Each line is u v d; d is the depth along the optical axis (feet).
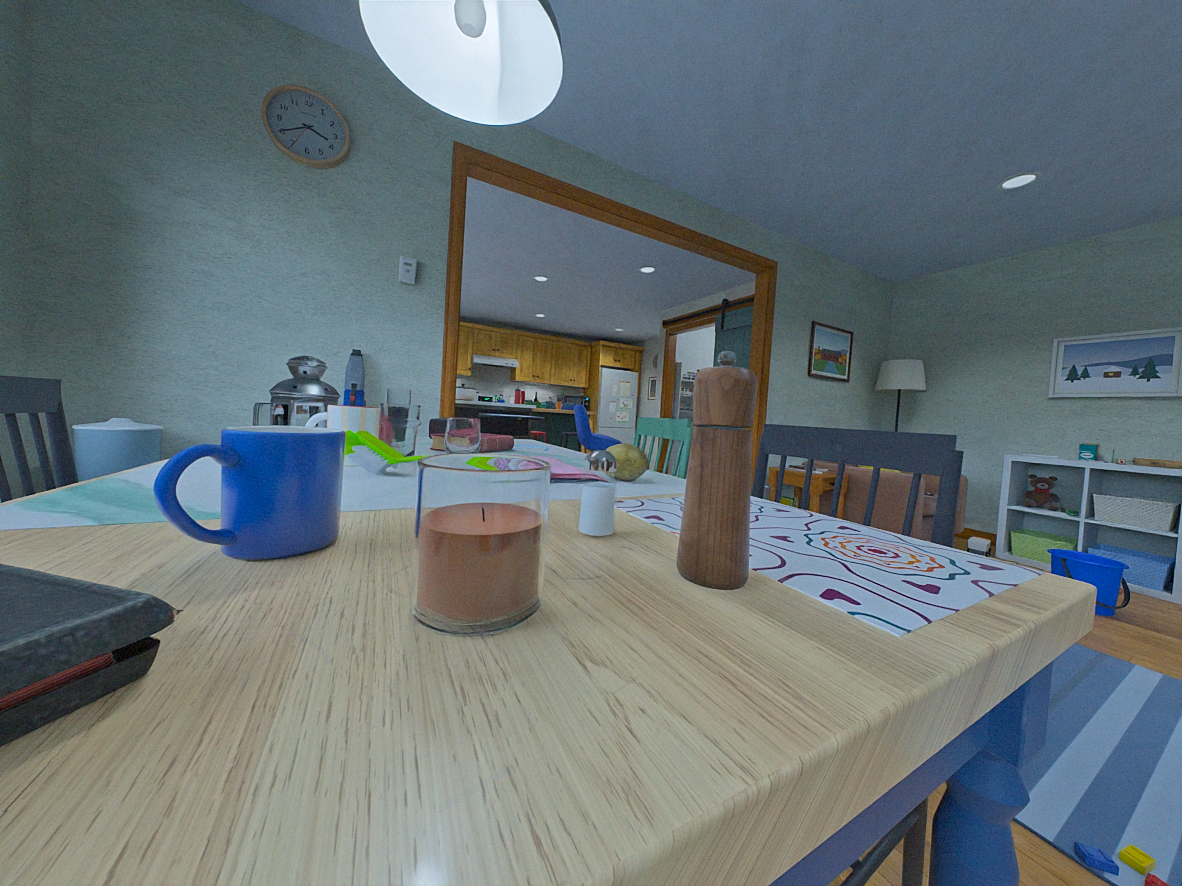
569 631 0.713
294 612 0.718
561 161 7.093
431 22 2.696
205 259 4.919
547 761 0.445
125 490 1.471
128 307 4.625
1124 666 5.014
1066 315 9.483
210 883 0.315
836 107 5.965
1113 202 7.854
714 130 6.591
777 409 10.342
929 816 2.895
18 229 4.124
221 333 5.029
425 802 0.390
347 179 5.577
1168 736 3.833
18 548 0.916
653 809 0.398
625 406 24.247
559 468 2.372
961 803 1.191
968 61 5.107
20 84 4.071
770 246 9.862
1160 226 8.373
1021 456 9.113
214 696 0.509
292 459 0.935
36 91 4.212
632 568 1.029
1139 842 2.782
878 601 0.913
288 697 0.515
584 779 0.426
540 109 2.967
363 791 0.397
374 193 5.743
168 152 4.712
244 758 0.425
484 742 0.465
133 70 4.539
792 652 0.691
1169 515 7.432
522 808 0.390
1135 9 4.381
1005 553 9.355
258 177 5.117
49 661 0.434
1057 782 3.233
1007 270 10.423
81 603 0.509
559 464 2.552
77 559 0.878
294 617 0.702
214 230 4.944
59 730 0.445
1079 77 5.232
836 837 0.758
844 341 11.524
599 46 5.220
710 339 18.882
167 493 0.803
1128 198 7.698
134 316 4.653
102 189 4.476
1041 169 7.036
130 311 4.635
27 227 4.224
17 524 1.059
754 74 5.491
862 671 0.648
